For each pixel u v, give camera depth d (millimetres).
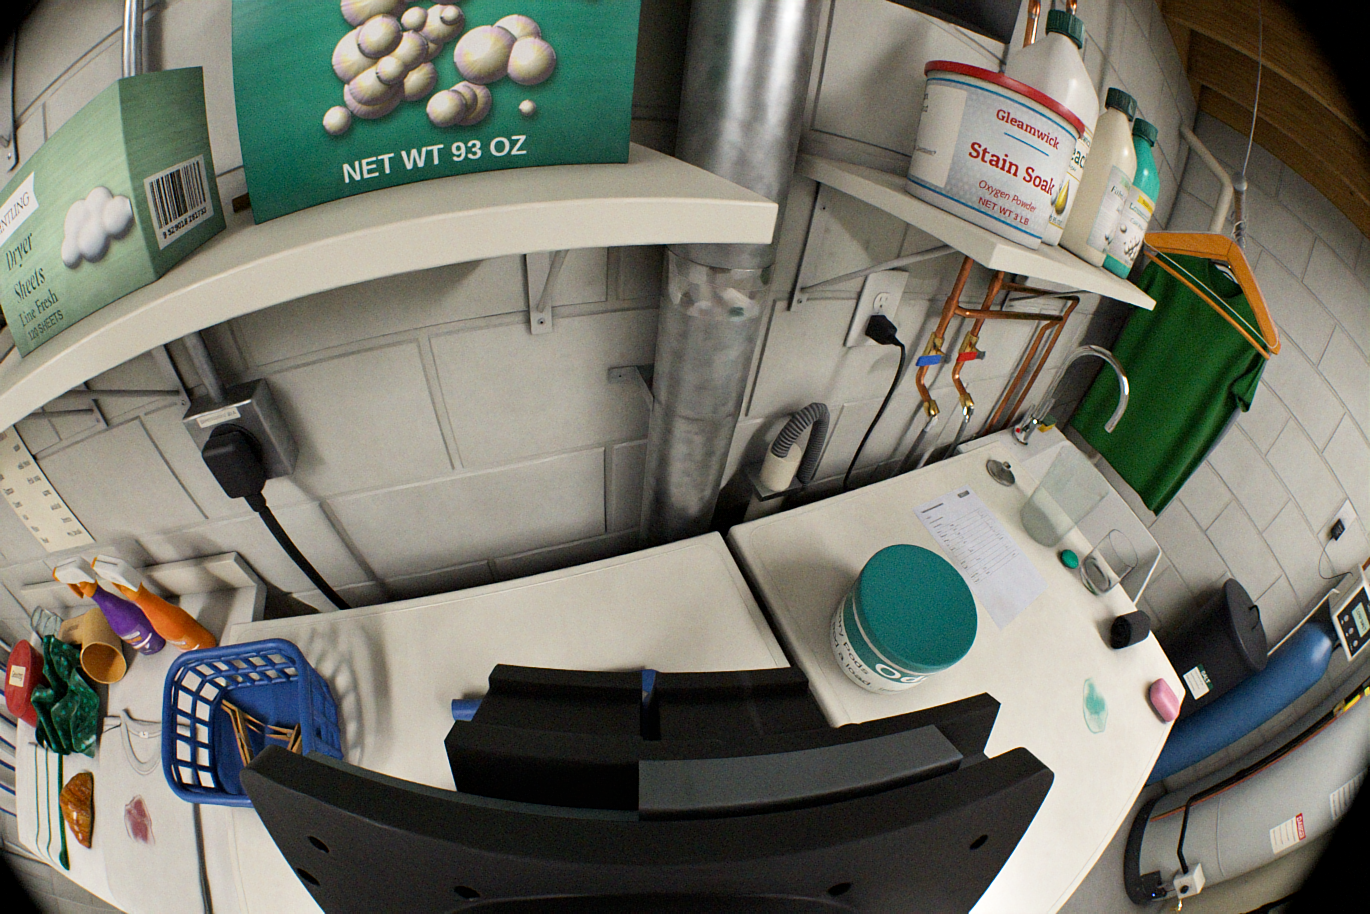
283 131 121
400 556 607
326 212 141
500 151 179
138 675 314
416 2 110
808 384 667
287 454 389
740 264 352
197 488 381
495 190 149
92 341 74
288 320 331
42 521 220
